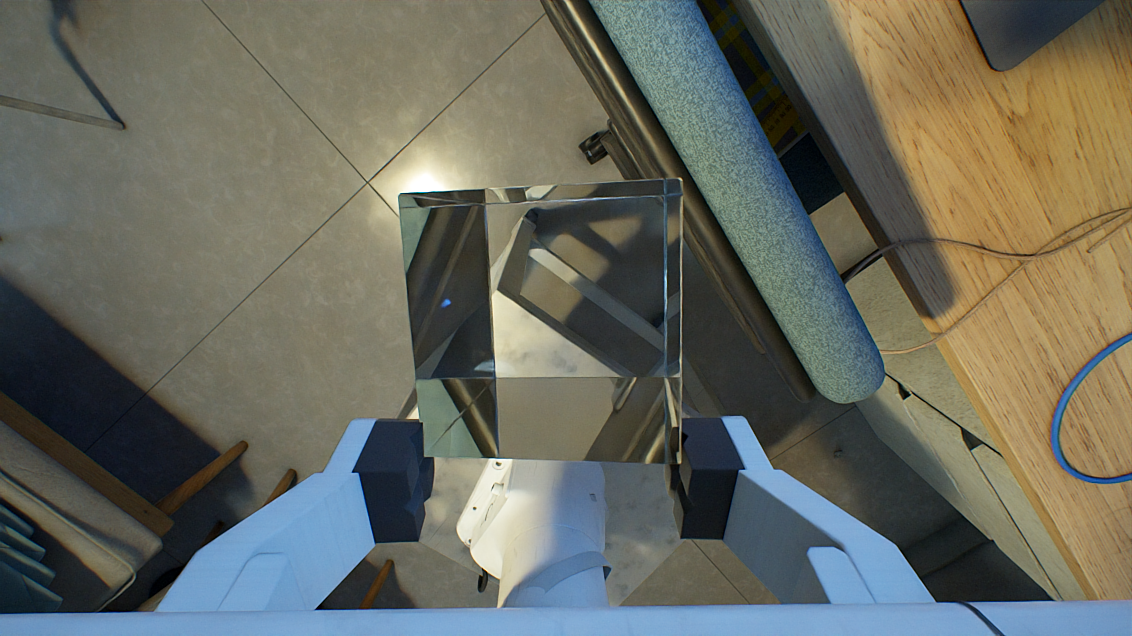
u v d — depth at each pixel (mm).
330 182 1141
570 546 522
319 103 1086
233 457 1313
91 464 1030
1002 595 1288
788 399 1340
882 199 430
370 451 93
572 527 549
